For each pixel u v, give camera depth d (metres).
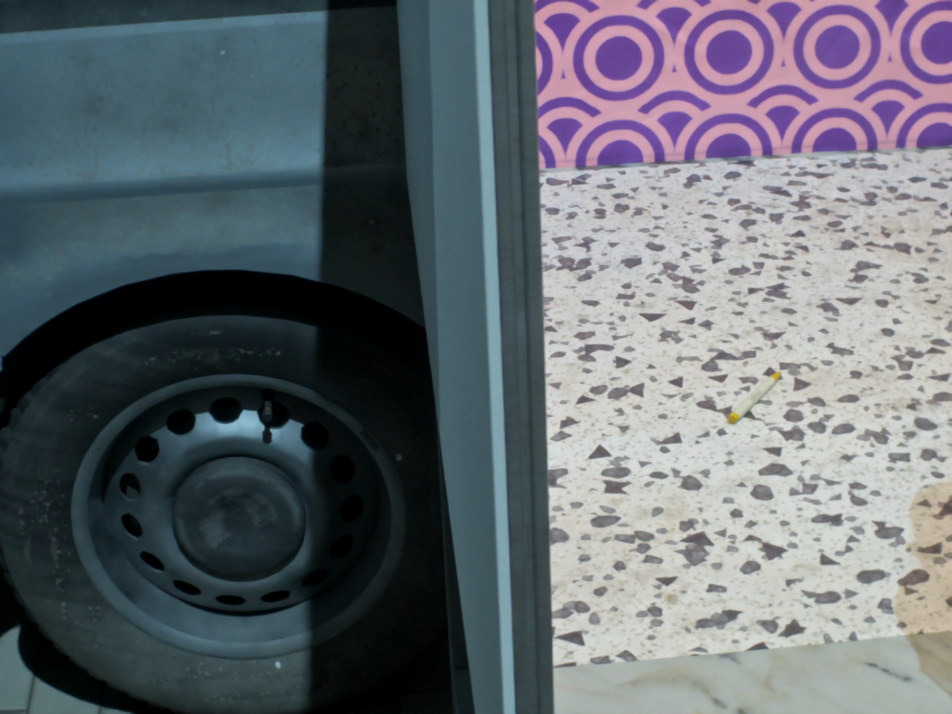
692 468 1.699
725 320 1.922
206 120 2.347
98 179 2.354
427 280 1.780
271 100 2.344
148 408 2.610
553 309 1.953
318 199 2.382
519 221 0.940
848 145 2.256
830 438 1.732
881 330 1.894
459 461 1.382
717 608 1.528
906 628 1.495
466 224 1.073
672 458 1.714
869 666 1.459
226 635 2.734
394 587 2.685
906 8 2.187
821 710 1.418
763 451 1.718
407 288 2.435
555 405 1.797
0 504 2.590
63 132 2.343
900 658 1.465
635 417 1.774
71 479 2.584
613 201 2.160
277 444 2.599
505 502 1.003
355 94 2.347
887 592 1.536
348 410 2.565
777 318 1.921
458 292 1.218
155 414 2.606
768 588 1.547
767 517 1.632
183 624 2.724
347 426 2.639
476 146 0.937
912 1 2.183
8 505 2.585
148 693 2.730
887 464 1.692
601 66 2.191
